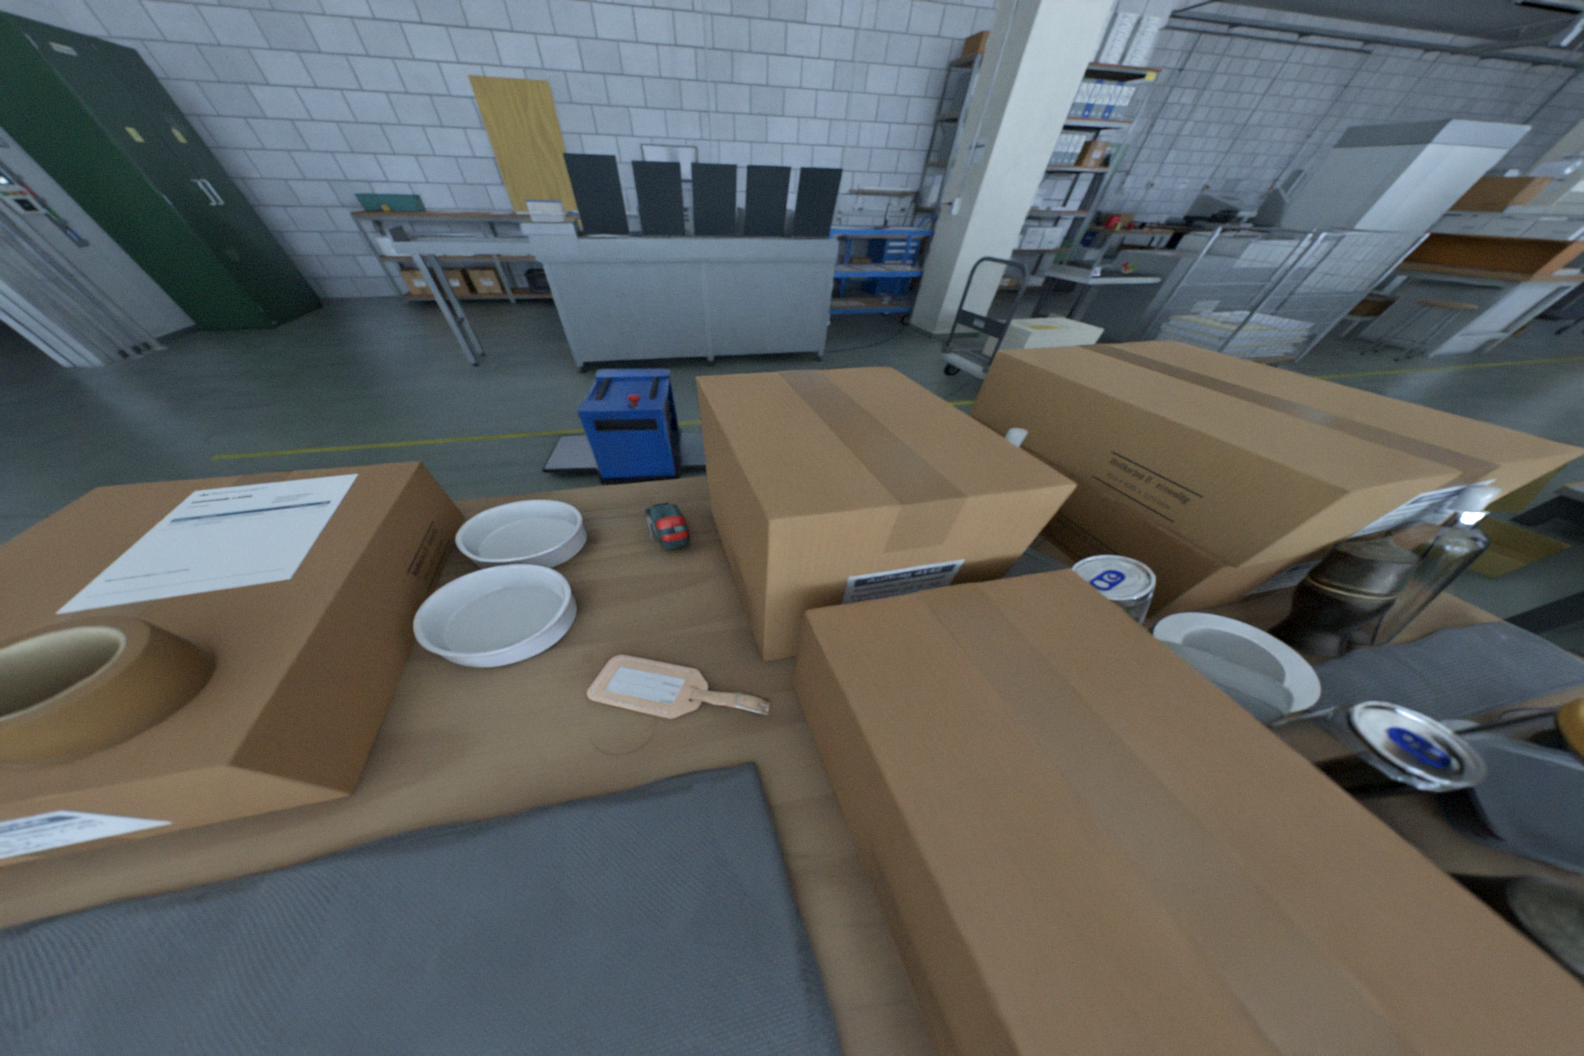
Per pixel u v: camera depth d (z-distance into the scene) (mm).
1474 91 9019
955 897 196
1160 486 472
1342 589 429
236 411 2460
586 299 2717
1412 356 3835
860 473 330
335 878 303
